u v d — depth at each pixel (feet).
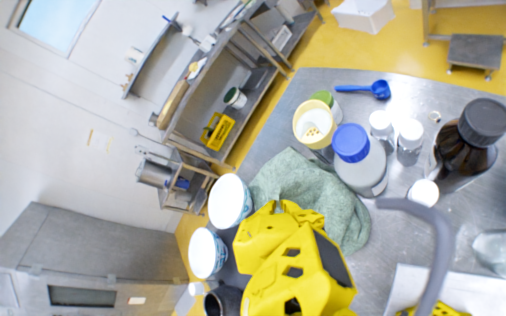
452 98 0.499
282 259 0.267
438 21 2.347
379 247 0.601
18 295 1.864
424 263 0.437
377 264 0.577
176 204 7.978
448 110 0.511
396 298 0.430
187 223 7.671
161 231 8.070
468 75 1.827
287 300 0.207
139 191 6.645
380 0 3.313
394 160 0.677
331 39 5.132
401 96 0.714
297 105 1.266
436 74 2.382
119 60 4.270
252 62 7.172
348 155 0.430
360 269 0.620
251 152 1.457
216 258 1.019
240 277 1.056
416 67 2.769
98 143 4.925
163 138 4.460
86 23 2.999
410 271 0.440
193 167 5.747
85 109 4.179
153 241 6.862
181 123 6.648
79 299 3.597
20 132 2.853
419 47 2.740
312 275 0.183
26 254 2.266
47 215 3.694
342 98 0.998
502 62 1.294
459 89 0.473
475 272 0.283
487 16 1.428
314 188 0.704
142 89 5.208
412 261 0.476
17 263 1.927
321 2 6.472
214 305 0.960
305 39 6.231
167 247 7.099
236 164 6.448
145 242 6.475
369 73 0.894
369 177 0.543
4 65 1.917
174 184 6.096
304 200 0.784
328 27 5.459
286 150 0.970
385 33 3.560
